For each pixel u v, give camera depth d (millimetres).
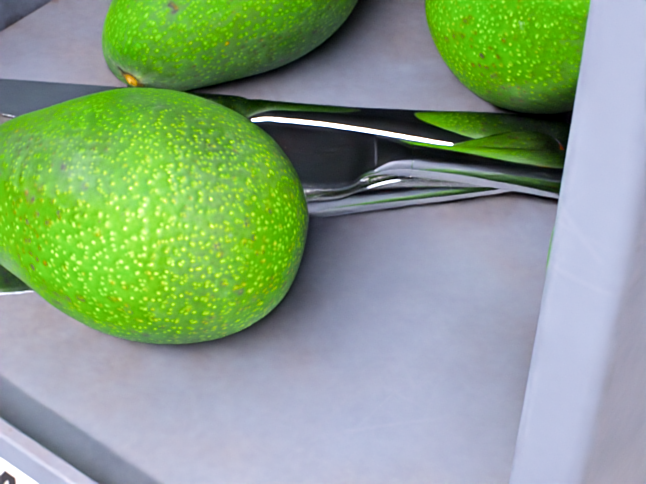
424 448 382
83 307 378
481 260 433
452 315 416
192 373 397
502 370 403
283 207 376
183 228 364
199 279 368
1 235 390
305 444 381
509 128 464
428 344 408
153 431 382
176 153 368
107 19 460
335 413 389
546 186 442
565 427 235
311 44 473
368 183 440
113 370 396
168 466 374
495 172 440
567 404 233
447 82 491
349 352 405
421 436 385
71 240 370
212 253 367
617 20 197
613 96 202
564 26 428
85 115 379
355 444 382
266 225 372
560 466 240
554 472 241
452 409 392
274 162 379
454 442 384
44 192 374
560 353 229
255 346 405
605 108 204
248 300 375
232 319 378
